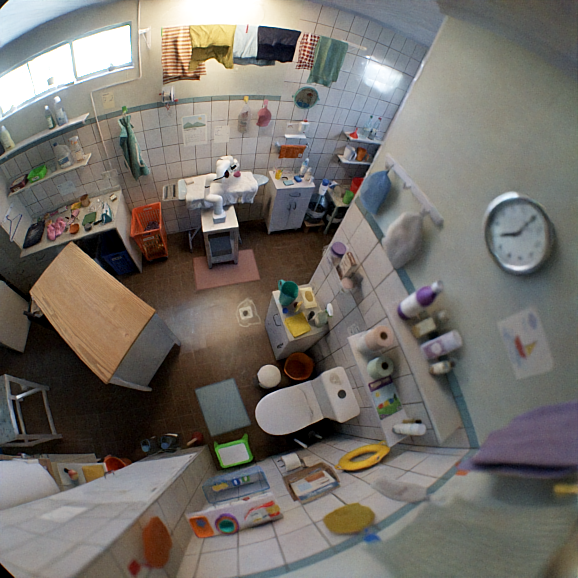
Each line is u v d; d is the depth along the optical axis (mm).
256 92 1627
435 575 116
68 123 990
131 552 236
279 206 2663
